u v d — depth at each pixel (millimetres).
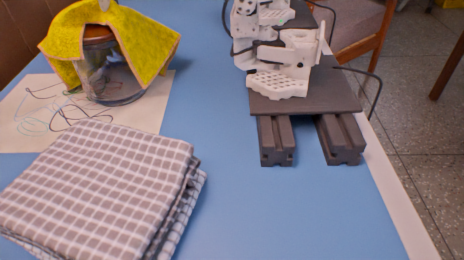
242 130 423
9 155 408
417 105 1592
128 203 268
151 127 437
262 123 373
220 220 319
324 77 433
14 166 392
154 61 461
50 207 261
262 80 406
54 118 464
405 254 283
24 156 405
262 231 307
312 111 377
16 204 265
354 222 310
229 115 450
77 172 290
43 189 277
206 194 344
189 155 299
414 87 1714
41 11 779
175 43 511
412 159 1316
